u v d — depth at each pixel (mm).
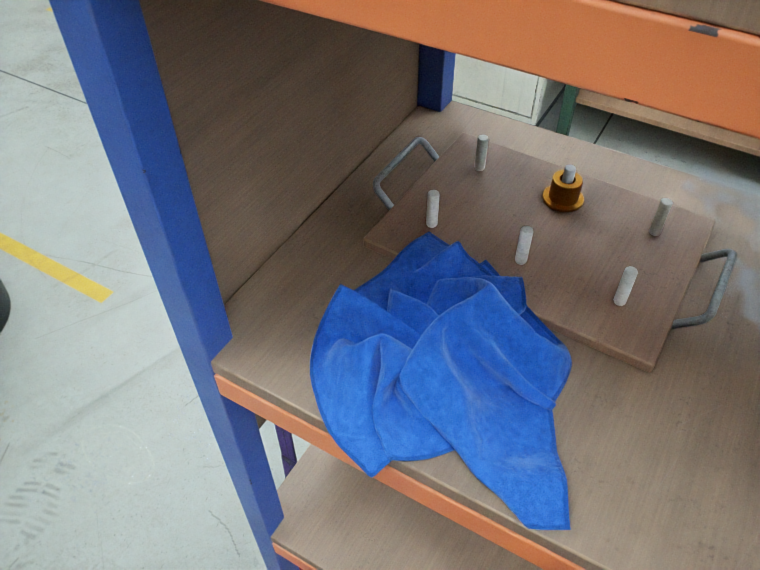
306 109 634
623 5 210
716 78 208
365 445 528
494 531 510
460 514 521
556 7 220
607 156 782
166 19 441
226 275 620
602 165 770
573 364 581
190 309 531
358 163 775
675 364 580
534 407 549
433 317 580
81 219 2119
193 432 1597
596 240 668
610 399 556
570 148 793
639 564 464
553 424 538
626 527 482
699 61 207
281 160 629
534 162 755
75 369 1724
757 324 609
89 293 1903
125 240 2051
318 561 860
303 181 680
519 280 610
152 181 438
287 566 992
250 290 642
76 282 1932
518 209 701
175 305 539
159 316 1843
